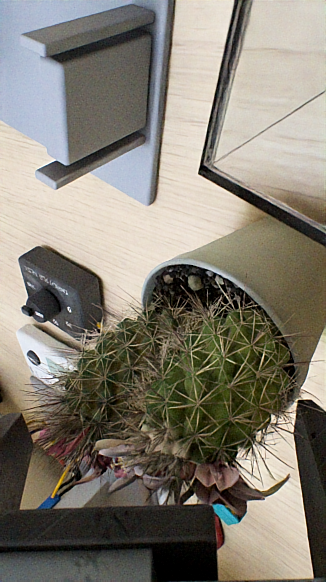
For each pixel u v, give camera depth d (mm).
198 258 152
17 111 263
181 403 121
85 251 305
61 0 200
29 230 340
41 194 304
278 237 167
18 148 293
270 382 130
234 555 403
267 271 150
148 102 199
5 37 237
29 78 241
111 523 91
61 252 326
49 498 395
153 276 171
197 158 205
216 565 93
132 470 135
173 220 236
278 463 287
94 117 178
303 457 140
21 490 145
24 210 329
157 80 190
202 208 219
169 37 181
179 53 184
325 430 134
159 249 255
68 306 311
